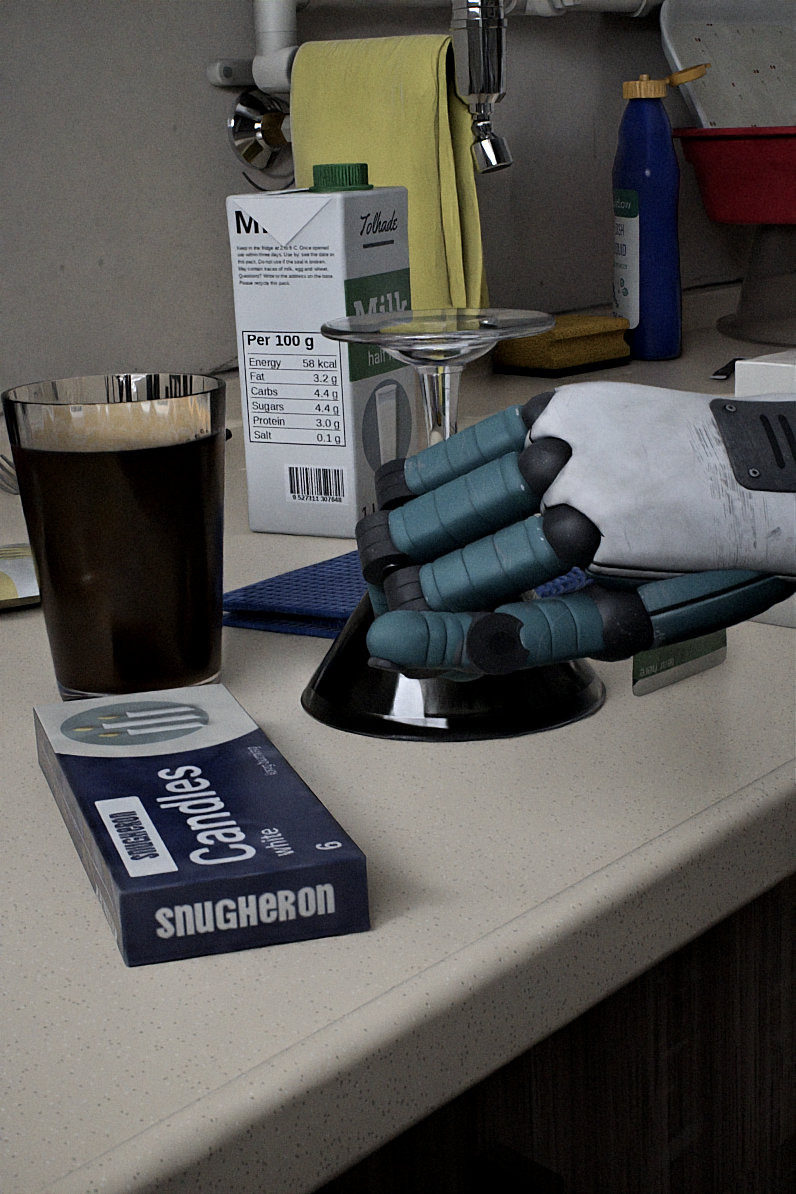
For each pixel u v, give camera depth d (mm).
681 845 567
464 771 641
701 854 571
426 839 583
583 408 488
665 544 472
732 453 486
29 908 543
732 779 624
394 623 462
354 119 1278
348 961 502
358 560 897
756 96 1765
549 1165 639
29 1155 413
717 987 714
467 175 1275
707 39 1734
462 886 547
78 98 1246
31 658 796
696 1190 724
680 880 563
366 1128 461
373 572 501
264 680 753
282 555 964
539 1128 631
